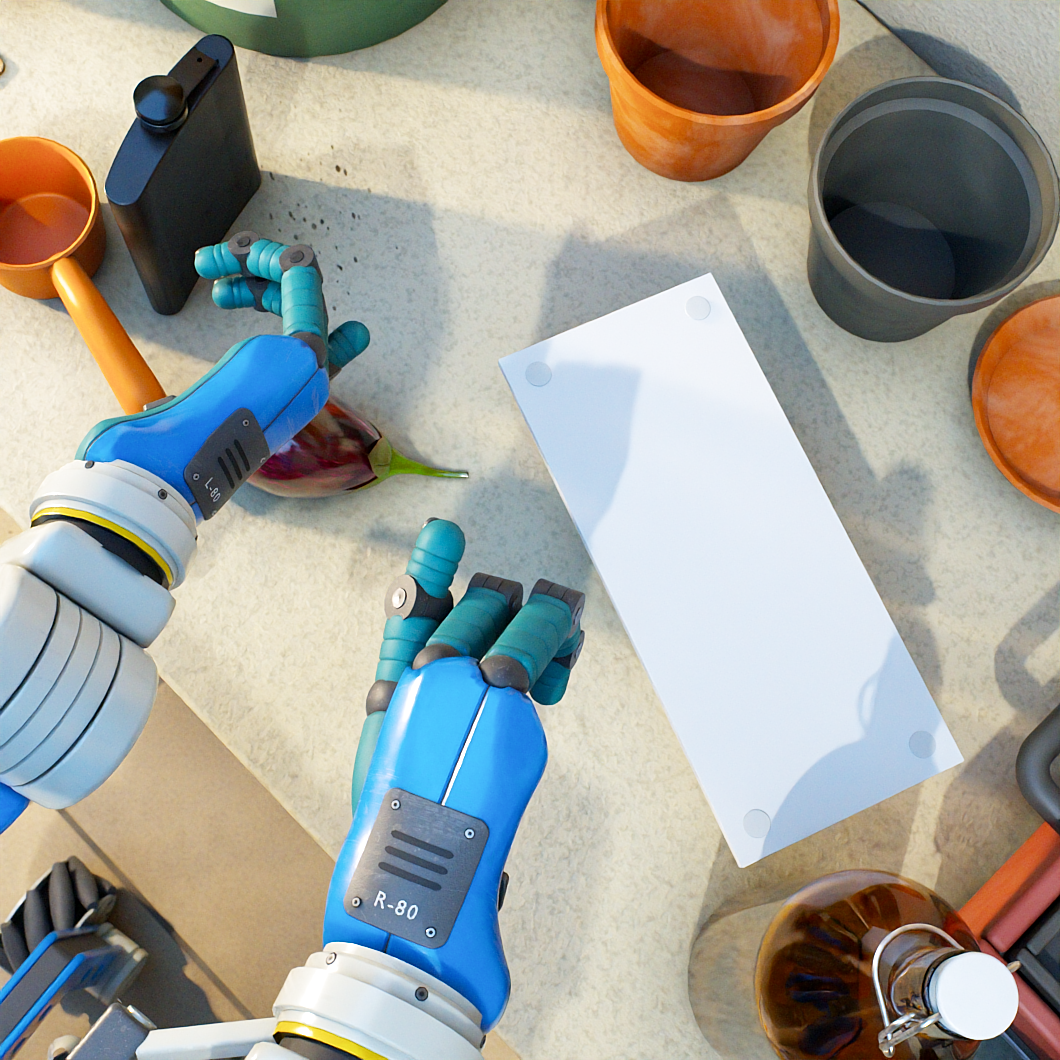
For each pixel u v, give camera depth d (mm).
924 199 873
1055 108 883
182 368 839
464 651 508
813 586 712
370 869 480
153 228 754
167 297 823
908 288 871
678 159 851
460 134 885
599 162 887
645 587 707
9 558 596
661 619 703
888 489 848
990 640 830
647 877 787
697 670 698
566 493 715
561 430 723
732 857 793
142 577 607
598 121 893
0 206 846
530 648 506
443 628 515
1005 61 887
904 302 773
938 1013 505
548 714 805
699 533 715
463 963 476
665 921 782
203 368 840
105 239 845
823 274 830
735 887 789
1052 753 739
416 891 475
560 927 778
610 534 712
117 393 786
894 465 852
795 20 835
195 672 799
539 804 793
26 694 558
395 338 852
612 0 817
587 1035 766
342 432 785
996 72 899
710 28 884
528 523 830
